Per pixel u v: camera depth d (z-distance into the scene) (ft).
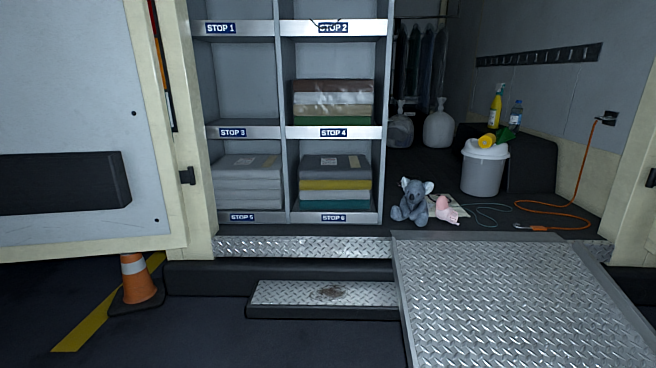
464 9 10.739
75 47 3.054
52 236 3.614
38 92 3.133
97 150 3.382
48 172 3.168
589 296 3.469
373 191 5.118
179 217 3.772
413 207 4.706
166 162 3.539
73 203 3.302
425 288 3.555
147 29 3.111
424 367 2.907
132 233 3.739
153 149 3.462
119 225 3.684
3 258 3.629
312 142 5.503
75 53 3.070
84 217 3.595
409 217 4.649
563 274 3.692
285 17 4.123
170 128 3.549
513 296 3.470
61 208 3.301
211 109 5.028
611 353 3.005
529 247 4.013
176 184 3.646
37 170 3.148
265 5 4.814
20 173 3.136
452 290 3.532
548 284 3.588
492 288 3.550
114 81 3.193
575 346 3.053
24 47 3.000
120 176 3.360
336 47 4.982
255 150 5.580
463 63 10.751
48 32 2.987
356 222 4.559
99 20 3.011
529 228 4.447
